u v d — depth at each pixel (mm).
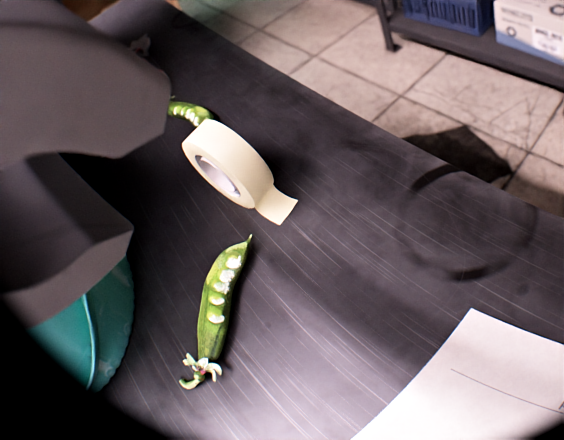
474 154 1289
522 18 1340
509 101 1440
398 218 193
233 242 201
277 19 2561
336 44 2118
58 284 60
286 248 191
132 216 230
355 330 143
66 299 63
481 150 1294
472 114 1444
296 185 229
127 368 126
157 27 515
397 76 1761
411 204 198
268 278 176
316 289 166
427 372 116
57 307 59
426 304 147
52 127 56
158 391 116
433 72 1716
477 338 124
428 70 1737
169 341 145
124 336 141
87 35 63
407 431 92
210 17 2916
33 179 84
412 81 1705
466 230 175
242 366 132
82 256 71
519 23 1363
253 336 147
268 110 298
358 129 258
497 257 156
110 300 146
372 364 126
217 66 376
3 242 55
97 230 84
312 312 155
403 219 191
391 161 228
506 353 113
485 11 1561
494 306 135
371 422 99
